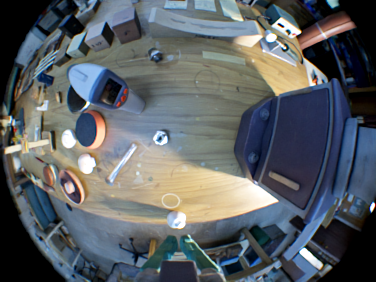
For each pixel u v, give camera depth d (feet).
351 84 1.717
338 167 0.217
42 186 0.562
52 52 0.450
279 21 0.748
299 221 4.281
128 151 0.740
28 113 0.426
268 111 0.734
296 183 0.380
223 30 0.762
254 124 0.753
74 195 0.656
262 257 2.229
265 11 0.848
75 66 0.270
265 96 0.925
